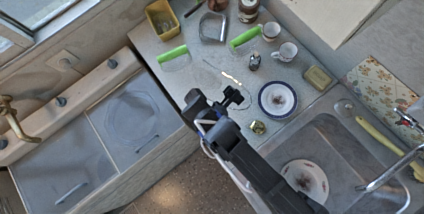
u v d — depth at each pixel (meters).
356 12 0.236
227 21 0.869
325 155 0.871
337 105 0.738
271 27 0.812
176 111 0.890
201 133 0.501
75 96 0.877
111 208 1.251
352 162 0.826
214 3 0.848
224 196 1.520
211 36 0.861
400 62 0.537
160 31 0.877
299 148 0.889
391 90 0.605
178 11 0.906
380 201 0.738
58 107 0.874
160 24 0.898
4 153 0.852
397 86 0.582
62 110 0.869
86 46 0.839
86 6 0.752
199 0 0.828
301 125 0.742
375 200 0.758
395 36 0.507
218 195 1.526
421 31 0.459
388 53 0.547
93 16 0.770
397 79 0.568
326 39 0.298
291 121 0.749
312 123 0.872
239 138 0.434
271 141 0.739
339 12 0.253
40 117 0.872
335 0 0.248
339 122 0.740
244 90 0.792
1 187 1.005
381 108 0.678
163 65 0.854
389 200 0.714
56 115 0.867
